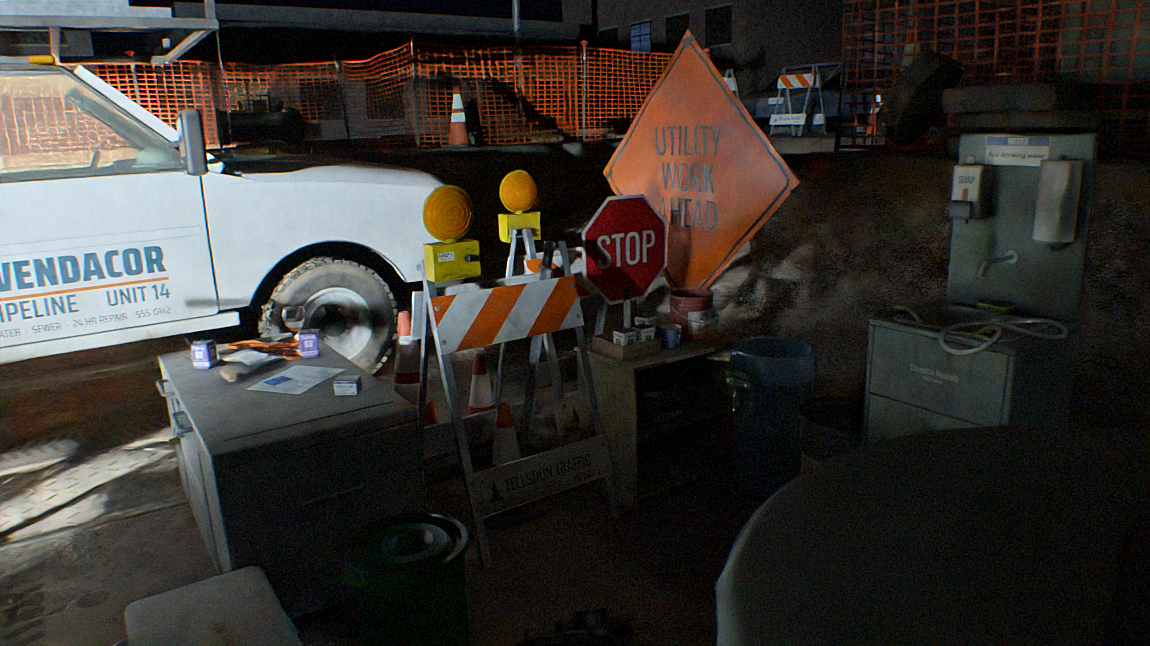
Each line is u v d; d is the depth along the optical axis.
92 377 3.678
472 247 2.577
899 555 0.234
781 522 0.265
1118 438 0.320
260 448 2.070
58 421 4.126
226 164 3.977
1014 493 0.265
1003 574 0.217
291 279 4.276
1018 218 2.293
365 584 1.908
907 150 4.210
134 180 3.691
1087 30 3.455
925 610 0.205
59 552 2.766
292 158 4.553
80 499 3.182
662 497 3.120
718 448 3.341
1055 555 0.225
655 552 2.712
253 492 2.085
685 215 3.518
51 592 2.509
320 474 2.191
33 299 3.531
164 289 3.870
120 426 4.035
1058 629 0.191
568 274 2.925
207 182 3.897
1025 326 2.237
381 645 1.956
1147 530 0.235
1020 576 0.216
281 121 7.754
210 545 2.509
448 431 3.121
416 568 1.920
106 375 3.715
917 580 0.219
